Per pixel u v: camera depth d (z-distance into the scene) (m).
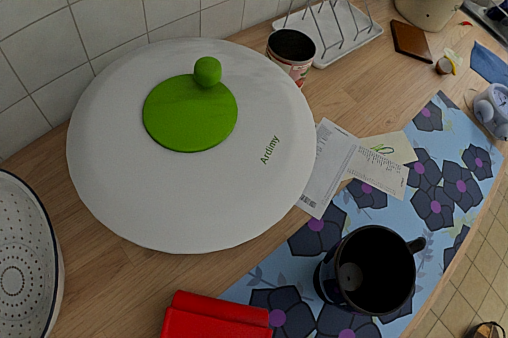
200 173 0.260
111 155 0.259
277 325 0.346
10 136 0.379
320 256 0.395
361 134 0.503
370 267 0.354
